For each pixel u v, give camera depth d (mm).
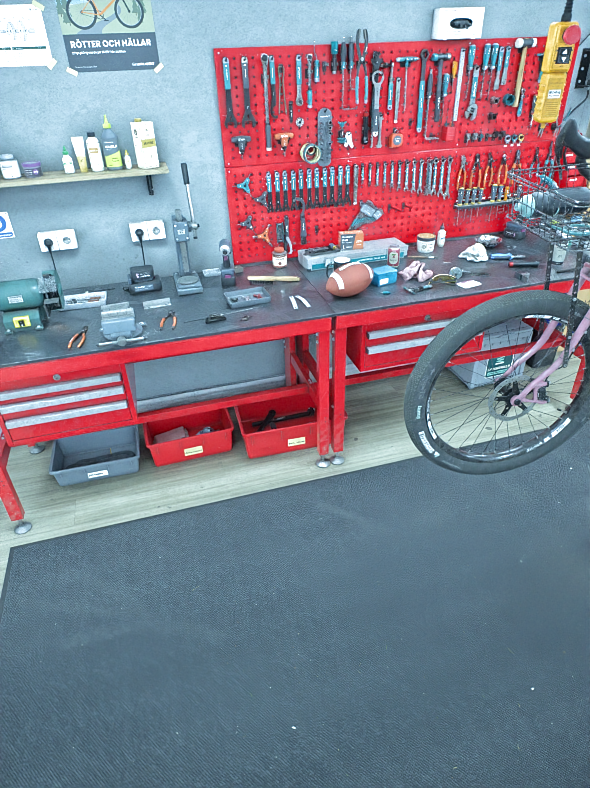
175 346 2283
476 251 2881
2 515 2681
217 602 2222
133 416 2460
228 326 2338
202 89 2479
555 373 3646
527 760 1709
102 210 2630
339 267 2513
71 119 2397
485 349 3375
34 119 2359
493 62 2736
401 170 2930
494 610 2156
